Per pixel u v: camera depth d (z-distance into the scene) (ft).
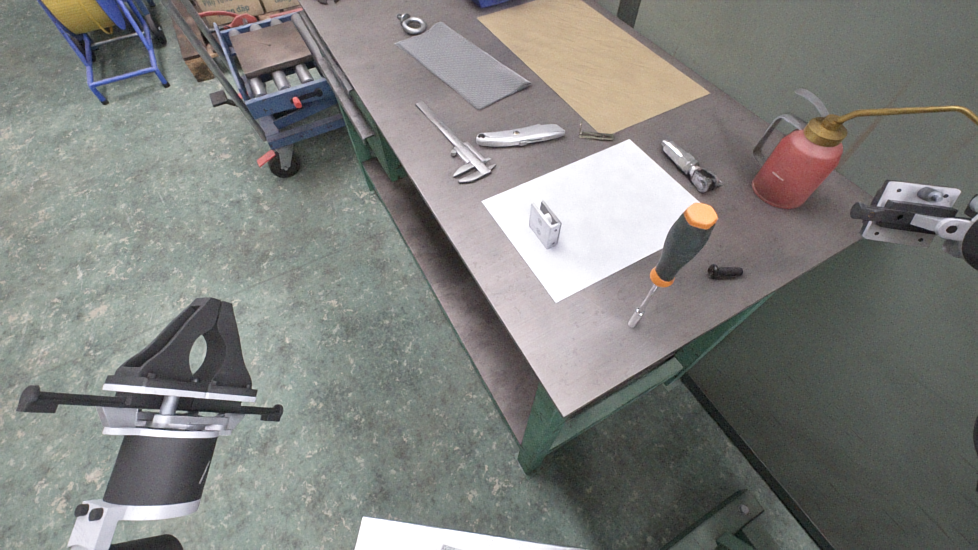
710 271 1.919
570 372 1.692
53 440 4.243
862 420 2.784
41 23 8.710
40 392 0.792
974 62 1.683
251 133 6.762
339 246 5.521
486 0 3.245
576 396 1.640
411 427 4.274
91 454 4.167
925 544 2.754
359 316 4.962
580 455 4.114
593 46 2.968
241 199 5.990
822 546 3.613
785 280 1.914
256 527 3.816
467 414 4.338
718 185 2.224
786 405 3.318
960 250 0.992
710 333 3.474
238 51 5.524
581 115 2.559
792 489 3.659
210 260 5.422
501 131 2.410
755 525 3.615
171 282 5.247
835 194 2.193
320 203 5.933
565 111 2.585
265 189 6.091
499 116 2.566
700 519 3.769
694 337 1.768
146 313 5.014
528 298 1.878
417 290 5.146
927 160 1.937
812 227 2.077
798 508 3.682
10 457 4.160
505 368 4.010
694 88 2.692
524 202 2.185
